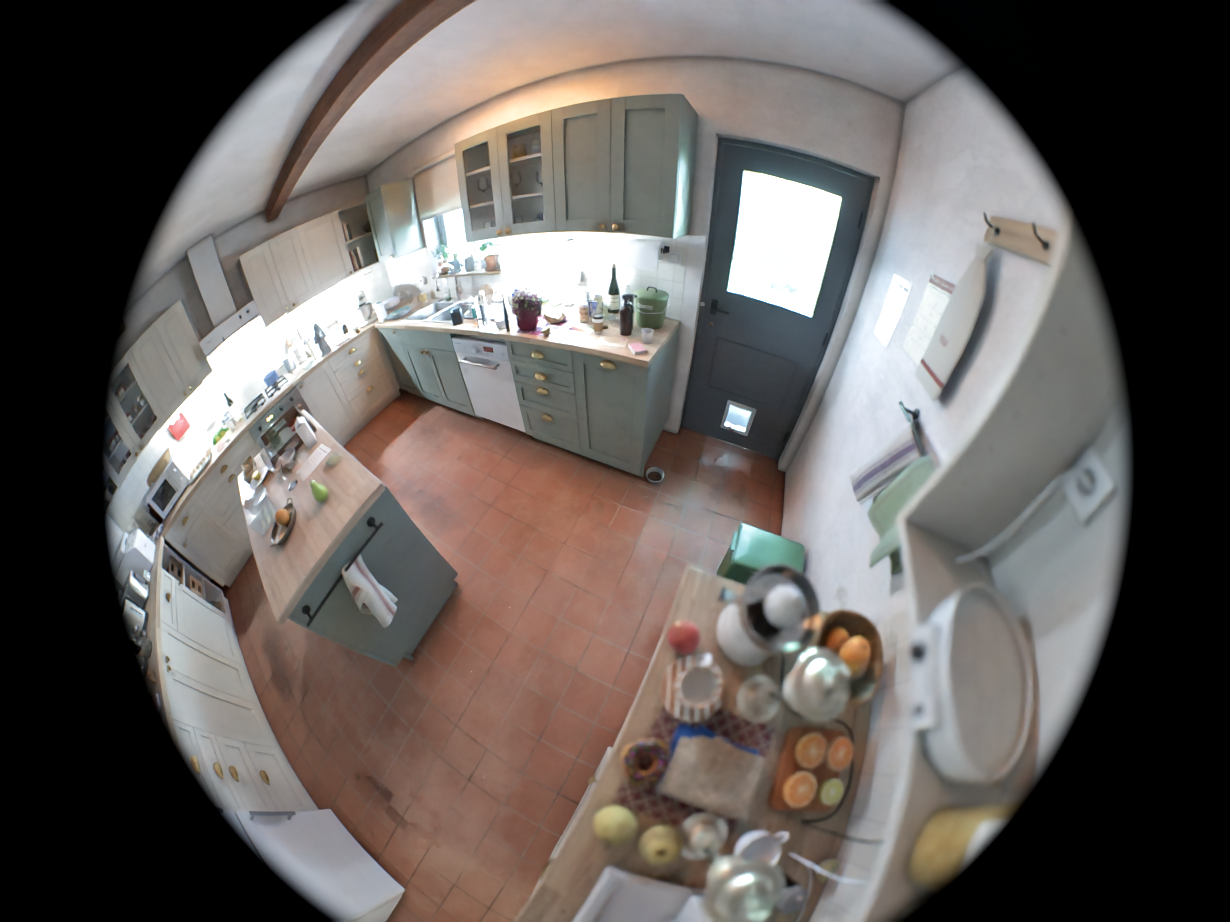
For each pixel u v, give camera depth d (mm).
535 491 2027
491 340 1813
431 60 416
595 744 1043
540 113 860
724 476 2135
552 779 912
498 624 1421
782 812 314
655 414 1900
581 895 215
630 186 1056
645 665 1312
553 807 815
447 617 1411
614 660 1330
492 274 2066
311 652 1063
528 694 1189
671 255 1496
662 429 2303
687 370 2004
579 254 1719
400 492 1977
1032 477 158
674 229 1142
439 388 2408
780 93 626
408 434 2426
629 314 1498
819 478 1410
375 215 1579
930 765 111
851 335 1267
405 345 2213
